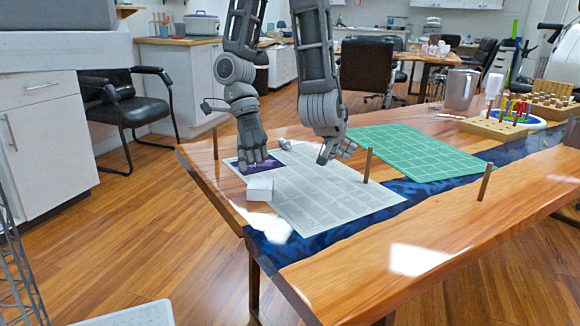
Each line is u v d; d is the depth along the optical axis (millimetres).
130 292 1470
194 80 2988
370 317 505
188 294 1471
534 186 870
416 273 562
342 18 6996
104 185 2345
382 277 552
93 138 2742
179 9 3493
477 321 1381
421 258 598
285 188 820
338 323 467
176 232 1878
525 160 1031
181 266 1631
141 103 2545
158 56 2995
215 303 1431
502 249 1823
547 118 1467
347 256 597
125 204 2127
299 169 921
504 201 794
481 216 730
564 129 1244
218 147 1052
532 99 1526
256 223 682
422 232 670
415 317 1394
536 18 5465
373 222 698
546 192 842
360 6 6797
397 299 533
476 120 1300
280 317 1376
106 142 2858
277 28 6364
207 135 3341
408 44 6739
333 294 515
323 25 578
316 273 556
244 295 1477
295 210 730
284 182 848
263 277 1581
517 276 1632
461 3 5878
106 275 1558
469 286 1563
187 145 1060
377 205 759
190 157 975
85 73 2380
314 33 594
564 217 2068
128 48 422
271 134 1178
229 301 1444
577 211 2210
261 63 4709
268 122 3791
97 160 2722
